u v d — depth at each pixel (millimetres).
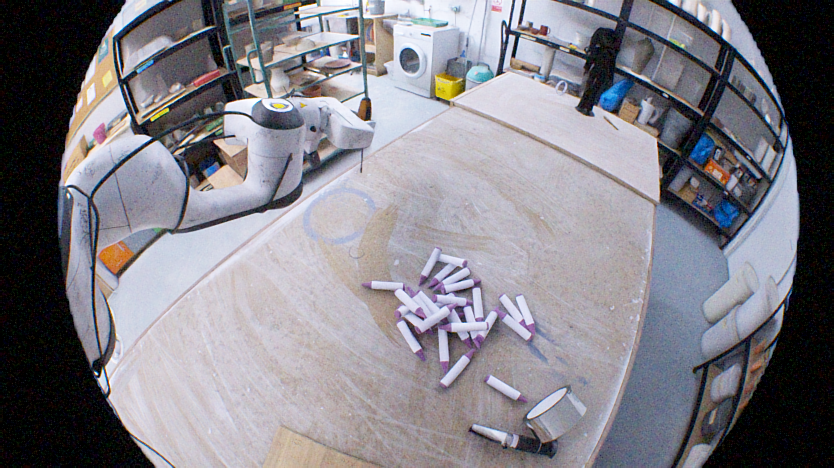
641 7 1537
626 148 1014
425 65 2880
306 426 366
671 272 1648
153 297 1268
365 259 612
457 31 2849
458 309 543
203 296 502
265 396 389
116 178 152
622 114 2011
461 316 533
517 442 348
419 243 650
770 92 651
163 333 418
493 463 342
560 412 323
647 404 1029
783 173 826
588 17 1954
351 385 428
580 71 2368
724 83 1133
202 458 261
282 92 1550
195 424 309
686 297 1490
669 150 1845
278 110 350
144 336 395
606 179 872
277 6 1527
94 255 105
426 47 2725
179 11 1121
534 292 574
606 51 949
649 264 630
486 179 819
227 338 450
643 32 1443
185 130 1671
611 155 956
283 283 553
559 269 616
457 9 2695
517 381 444
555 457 340
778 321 488
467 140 959
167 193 213
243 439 322
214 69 1605
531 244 663
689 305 1442
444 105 3087
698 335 1268
